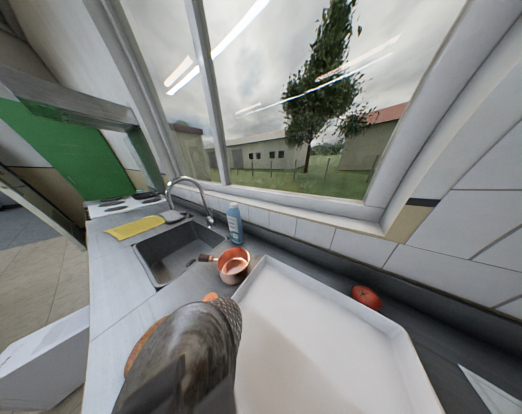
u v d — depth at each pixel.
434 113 0.298
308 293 0.405
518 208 0.248
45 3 1.163
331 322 0.337
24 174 2.220
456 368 0.291
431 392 0.240
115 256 0.629
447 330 0.339
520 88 0.218
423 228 0.307
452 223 0.283
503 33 0.254
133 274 0.521
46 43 1.654
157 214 1.094
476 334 0.331
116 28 0.900
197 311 0.151
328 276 0.462
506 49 0.239
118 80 1.011
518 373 0.299
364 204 0.424
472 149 0.245
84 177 2.234
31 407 0.797
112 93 1.195
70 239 2.004
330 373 0.267
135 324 0.366
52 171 2.346
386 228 0.358
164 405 0.056
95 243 0.743
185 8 0.555
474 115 0.235
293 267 0.505
